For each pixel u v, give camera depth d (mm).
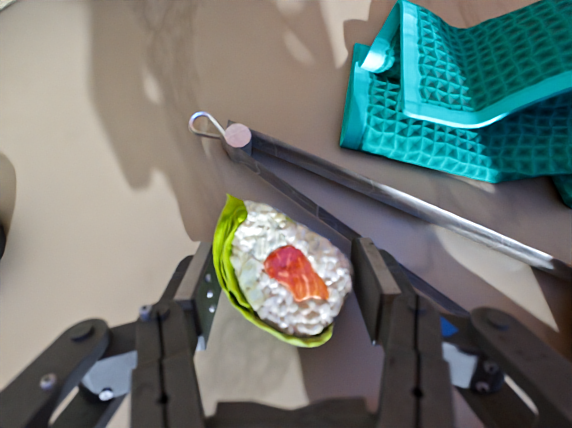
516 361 67
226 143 139
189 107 157
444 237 150
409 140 149
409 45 153
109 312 129
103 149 147
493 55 151
